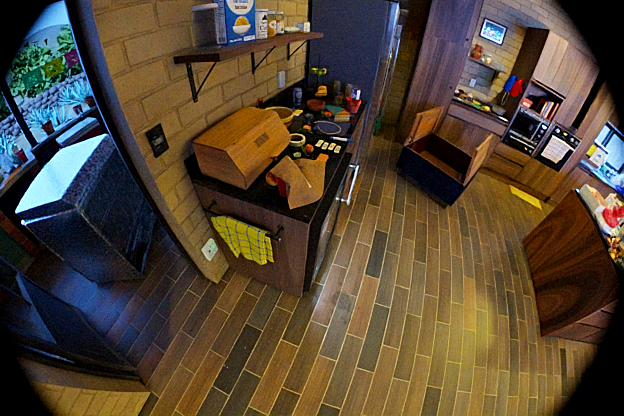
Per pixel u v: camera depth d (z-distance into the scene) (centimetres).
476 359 114.1
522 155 220.7
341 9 127.7
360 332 135.2
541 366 96.5
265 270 138.1
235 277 159.5
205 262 131.1
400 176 252.0
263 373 114.8
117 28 38.5
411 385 108.3
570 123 153.7
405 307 146.9
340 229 195.1
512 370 101.8
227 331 131.4
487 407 87.7
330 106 152.8
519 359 106.3
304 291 146.4
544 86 156.0
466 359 115.4
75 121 187.8
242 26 69.9
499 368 105.6
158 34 52.3
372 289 157.3
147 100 60.9
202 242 123.0
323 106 147.4
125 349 109.9
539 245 158.4
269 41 77.7
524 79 169.3
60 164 97.9
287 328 136.2
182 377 106.0
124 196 137.7
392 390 107.2
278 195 90.7
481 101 234.9
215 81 88.9
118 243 121.7
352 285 159.5
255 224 101.3
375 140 306.8
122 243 126.7
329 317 142.5
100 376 68.1
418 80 230.2
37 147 146.6
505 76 207.9
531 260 164.9
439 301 148.8
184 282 152.4
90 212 96.3
